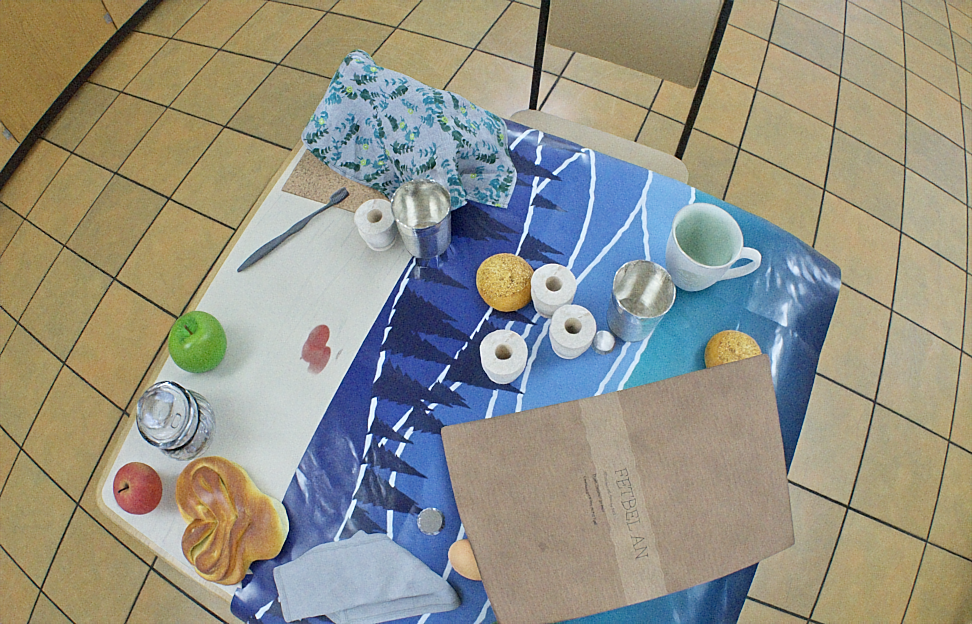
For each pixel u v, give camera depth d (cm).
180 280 166.6
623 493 69.2
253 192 177.3
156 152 186.1
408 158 80.9
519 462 70.8
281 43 203.5
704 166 177.8
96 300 165.0
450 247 81.3
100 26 190.7
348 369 76.0
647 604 64.4
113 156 187.0
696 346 76.2
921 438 143.6
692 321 77.5
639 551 66.5
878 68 199.2
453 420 73.3
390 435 72.7
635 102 187.7
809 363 77.4
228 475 67.0
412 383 75.2
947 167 180.5
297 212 85.1
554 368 75.5
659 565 65.6
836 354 154.1
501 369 69.7
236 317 79.1
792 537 69.1
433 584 64.1
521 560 64.8
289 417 73.8
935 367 151.4
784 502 69.7
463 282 80.2
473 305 78.9
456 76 192.9
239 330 78.4
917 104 192.4
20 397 153.1
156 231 173.6
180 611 131.2
